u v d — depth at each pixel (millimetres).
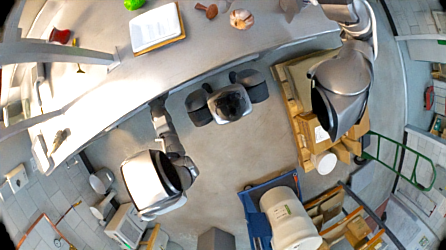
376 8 935
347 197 1647
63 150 359
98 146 1295
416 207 896
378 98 1279
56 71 283
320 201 1446
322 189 1544
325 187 1540
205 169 1389
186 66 321
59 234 453
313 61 836
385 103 1300
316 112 191
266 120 1293
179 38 271
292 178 1303
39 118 212
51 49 103
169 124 417
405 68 1162
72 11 229
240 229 1640
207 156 1356
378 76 1207
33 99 289
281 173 1412
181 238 1674
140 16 239
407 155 1396
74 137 349
